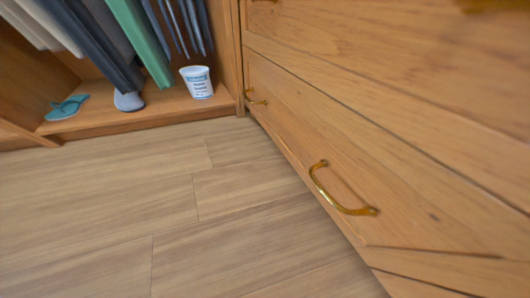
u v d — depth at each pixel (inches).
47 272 12.58
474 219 4.63
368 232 9.48
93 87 30.17
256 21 13.23
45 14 15.35
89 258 13.21
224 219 15.31
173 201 16.75
